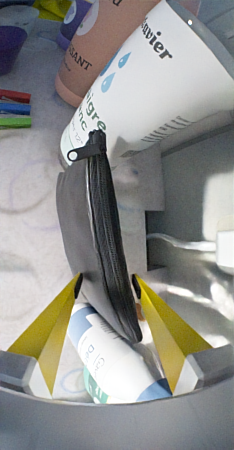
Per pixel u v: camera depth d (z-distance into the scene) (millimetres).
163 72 58
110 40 100
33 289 177
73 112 205
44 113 182
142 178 270
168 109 78
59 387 177
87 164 103
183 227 268
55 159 194
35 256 180
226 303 202
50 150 190
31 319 171
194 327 247
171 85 63
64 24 135
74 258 149
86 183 105
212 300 222
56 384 175
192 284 254
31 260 178
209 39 65
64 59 139
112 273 116
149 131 101
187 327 62
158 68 57
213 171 216
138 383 89
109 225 114
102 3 62
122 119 95
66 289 100
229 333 193
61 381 181
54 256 193
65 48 179
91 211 107
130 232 255
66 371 187
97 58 123
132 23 78
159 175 292
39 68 169
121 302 117
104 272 114
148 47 51
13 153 165
